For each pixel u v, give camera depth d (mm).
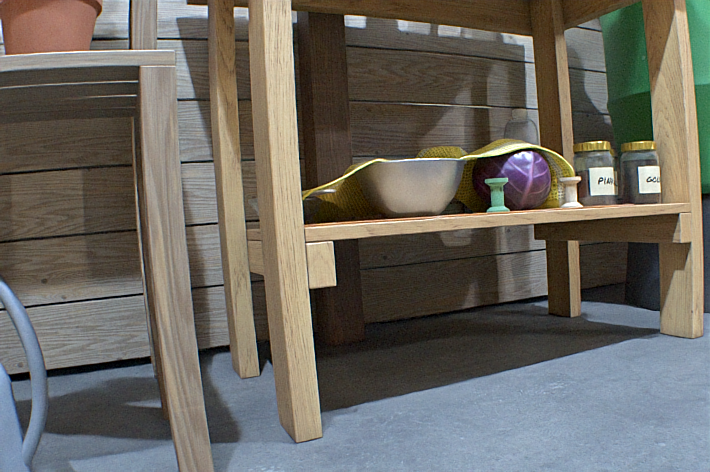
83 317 1133
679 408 759
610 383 902
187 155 1225
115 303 1165
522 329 1364
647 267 1497
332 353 1242
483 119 1596
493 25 1410
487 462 649
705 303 1377
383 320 1476
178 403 581
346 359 1182
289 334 727
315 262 739
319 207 1065
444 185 959
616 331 1265
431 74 1510
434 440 727
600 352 1098
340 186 995
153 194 561
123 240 1168
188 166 1227
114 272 1161
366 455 691
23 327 566
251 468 663
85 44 624
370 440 739
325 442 739
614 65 1485
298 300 730
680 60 1082
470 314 1608
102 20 1113
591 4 1319
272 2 692
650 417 739
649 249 1487
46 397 585
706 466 577
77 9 594
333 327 1318
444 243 1553
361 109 1419
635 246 1569
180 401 582
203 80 1231
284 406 770
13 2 551
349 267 1330
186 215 1231
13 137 1042
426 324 1505
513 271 1670
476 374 1015
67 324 1117
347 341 1336
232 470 658
